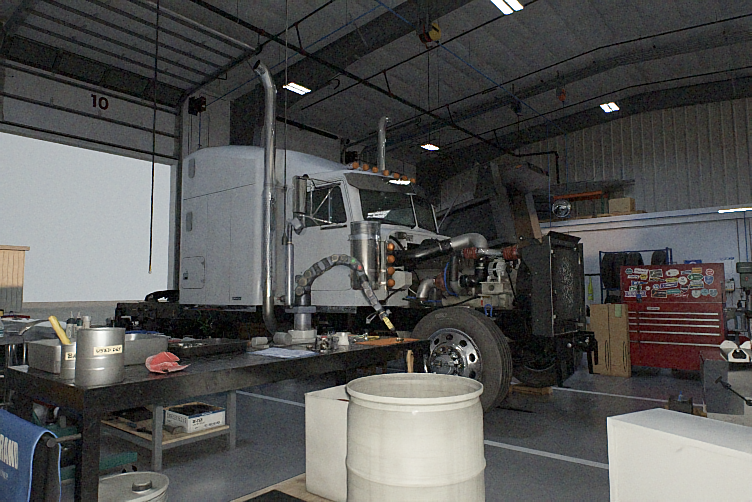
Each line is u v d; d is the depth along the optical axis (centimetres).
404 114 1629.3
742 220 1260.1
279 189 657.0
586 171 1714.7
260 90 1361.1
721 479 167.9
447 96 1517.3
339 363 236.1
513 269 554.0
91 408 152.0
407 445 183.7
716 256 1290.2
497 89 1494.1
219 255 696.2
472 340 450.6
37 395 175.5
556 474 349.4
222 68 1166.4
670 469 183.3
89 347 157.0
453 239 541.9
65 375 169.5
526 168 1206.3
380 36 1096.6
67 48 1047.1
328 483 262.7
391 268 537.4
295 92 1267.6
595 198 1671.2
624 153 1641.1
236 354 231.9
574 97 1592.9
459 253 526.4
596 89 1545.0
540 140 1814.4
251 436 447.0
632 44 1269.6
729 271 1270.9
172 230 1281.5
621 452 201.1
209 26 1080.7
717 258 1288.6
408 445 183.6
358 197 590.7
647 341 733.0
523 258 489.3
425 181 2118.1
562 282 496.5
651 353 730.7
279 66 1269.2
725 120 1471.0
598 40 1256.0
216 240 703.1
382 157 820.1
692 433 182.0
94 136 1134.6
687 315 705.1
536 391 614.0
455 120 1556.3
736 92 1445.3
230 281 676.1
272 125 643.1
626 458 199.1
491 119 1726.6
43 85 1061.1
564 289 499.6
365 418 192.7
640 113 1614.9
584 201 1711.2
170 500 310.7
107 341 159.2
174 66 1148.6
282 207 662.8
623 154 1642.9
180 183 1284.9
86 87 1122.2
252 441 432.0
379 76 1360.3
